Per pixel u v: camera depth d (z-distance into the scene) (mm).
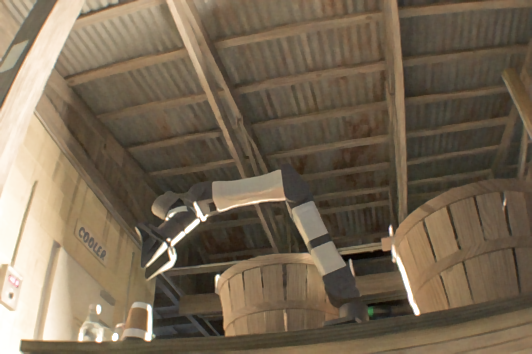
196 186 1275
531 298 833
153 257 1146
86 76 3838
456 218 1054
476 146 5165
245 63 3903
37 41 1532
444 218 1076
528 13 3329
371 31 3618
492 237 997
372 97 4348
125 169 4893
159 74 3956
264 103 4403
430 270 1071
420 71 4035
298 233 6639
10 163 1336
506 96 4340
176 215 1243
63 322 3363
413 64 3879
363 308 1002
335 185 5878
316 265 1114
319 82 4153
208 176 5543
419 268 1112
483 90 4187
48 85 3668
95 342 1017
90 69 3844
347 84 4189
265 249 6801
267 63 3925
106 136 4483
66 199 3789
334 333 909
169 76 3984
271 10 3410
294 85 4191
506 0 3171
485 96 4353
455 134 4952
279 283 1151
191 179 5579
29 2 3112
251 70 3994
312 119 4553
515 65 3912
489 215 1021
